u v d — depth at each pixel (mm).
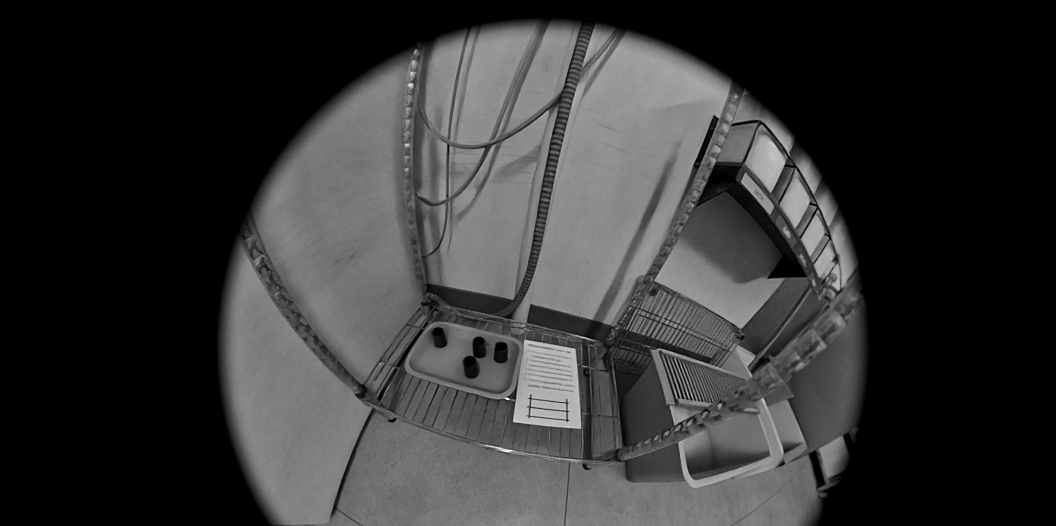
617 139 254
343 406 263
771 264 336
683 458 254
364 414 334
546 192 303
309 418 167
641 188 334
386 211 263
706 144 187
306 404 164
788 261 271
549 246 501
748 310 502
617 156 287
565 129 205
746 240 327
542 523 321
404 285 427
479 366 393
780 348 585
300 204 79
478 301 667
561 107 167
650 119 193
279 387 109
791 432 404
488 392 339
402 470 319
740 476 394
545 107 181
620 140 254
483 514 310
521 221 450
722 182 206
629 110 189
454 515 291
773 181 107
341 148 87
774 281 371
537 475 400
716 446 495
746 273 403
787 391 434
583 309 658
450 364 378
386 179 216
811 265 158
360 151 122
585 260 519
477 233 483
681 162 251
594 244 478
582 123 238
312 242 129
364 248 249
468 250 526
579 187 364
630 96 160
